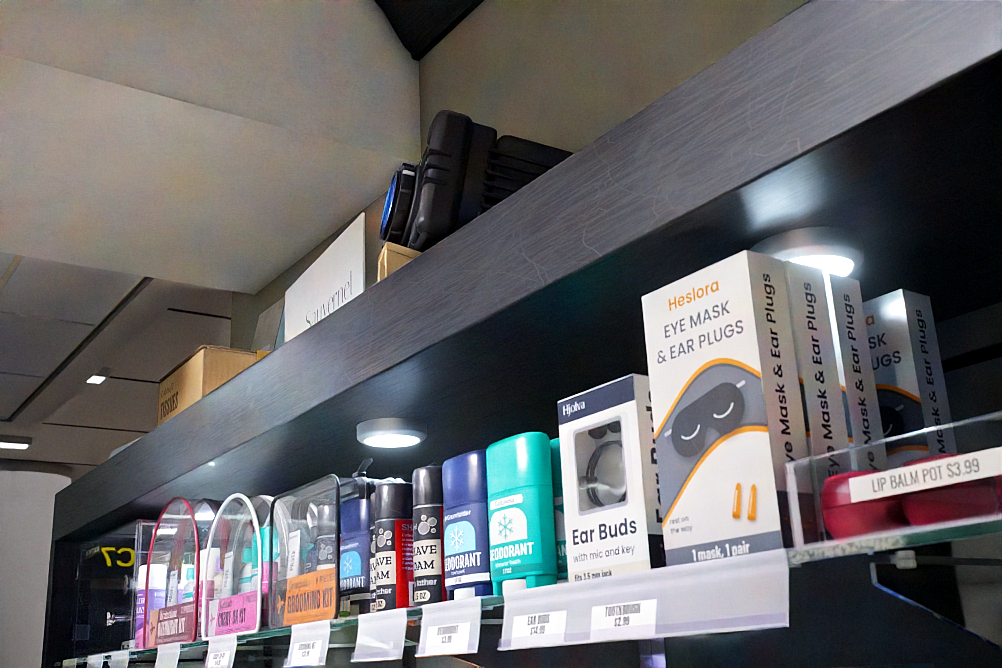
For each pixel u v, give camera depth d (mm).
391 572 871
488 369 861
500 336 779
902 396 644
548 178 699
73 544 1699
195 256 1851
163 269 1901
